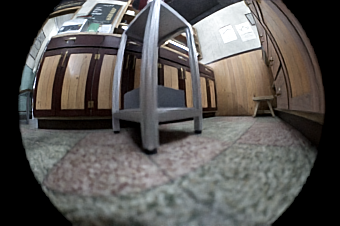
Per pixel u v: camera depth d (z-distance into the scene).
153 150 0.278
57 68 0.320
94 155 0.214
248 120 0.792
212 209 0.069
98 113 0.587
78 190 0.061
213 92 1.588
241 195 0.075
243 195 0.073
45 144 0.114
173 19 0.504
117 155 0.250
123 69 0.716
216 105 1.615
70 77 0.429
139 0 0.426
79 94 0.493
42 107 0.233
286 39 0.088
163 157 0.262
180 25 0.570
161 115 0.314
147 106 0.272
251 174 0.114
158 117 0.304
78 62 0.461
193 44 0.557
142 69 0.293
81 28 0.398
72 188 0.055
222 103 1.576
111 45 0.629
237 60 1.265
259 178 0.091
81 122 0.535
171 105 0.469
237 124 0.674
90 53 0.522
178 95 0.515
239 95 1.311
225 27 1.290
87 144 0.286
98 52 0.566
